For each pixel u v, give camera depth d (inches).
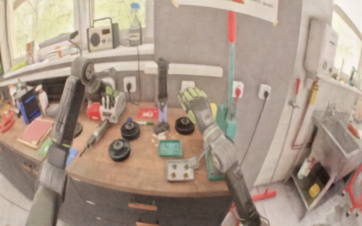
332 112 37.62
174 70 34.53
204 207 24.94
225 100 40.15
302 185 48.88
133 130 30.56
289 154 53.92
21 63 36.72
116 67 36.41
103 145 28.19
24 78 35.86
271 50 33.44
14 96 27.90
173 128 34.04
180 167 25.23
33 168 24.42
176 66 34.28
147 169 24.68
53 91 36.42
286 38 31.50
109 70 15.44
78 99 13.70
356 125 37.23
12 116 31.59
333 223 32.39
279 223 44.53
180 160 25.86
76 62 13.33
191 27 32.24
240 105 40.75
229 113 20.57
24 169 26.06
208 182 22.97
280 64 34.89
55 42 20.94
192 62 35.88
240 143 46.81
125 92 41.91
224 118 21.50
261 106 40.79
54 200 8.20
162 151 27.97
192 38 33.36
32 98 30.46
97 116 34.25
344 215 31.27
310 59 32.29
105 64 36.56
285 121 46.03
